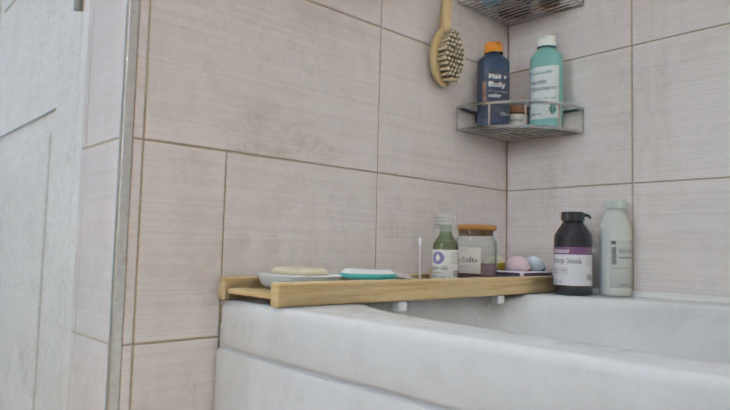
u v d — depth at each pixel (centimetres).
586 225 113.2
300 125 90.7
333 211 94.5
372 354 57.6
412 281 84.4
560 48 119.6
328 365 62.3
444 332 52.7
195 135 79.0
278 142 87.9
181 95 77.9
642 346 92.6
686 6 102.5
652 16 106.6
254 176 84.9
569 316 99.7
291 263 88.7
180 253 77.1
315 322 64.4
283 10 89.3
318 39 93.6
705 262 97.8
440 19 110.5
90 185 80.2
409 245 106.0
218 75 81.6
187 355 77.2
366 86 100.3
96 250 77.0
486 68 114.7
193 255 78.3
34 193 100.9
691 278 99.1
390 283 81.5
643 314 93.5
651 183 104.9
